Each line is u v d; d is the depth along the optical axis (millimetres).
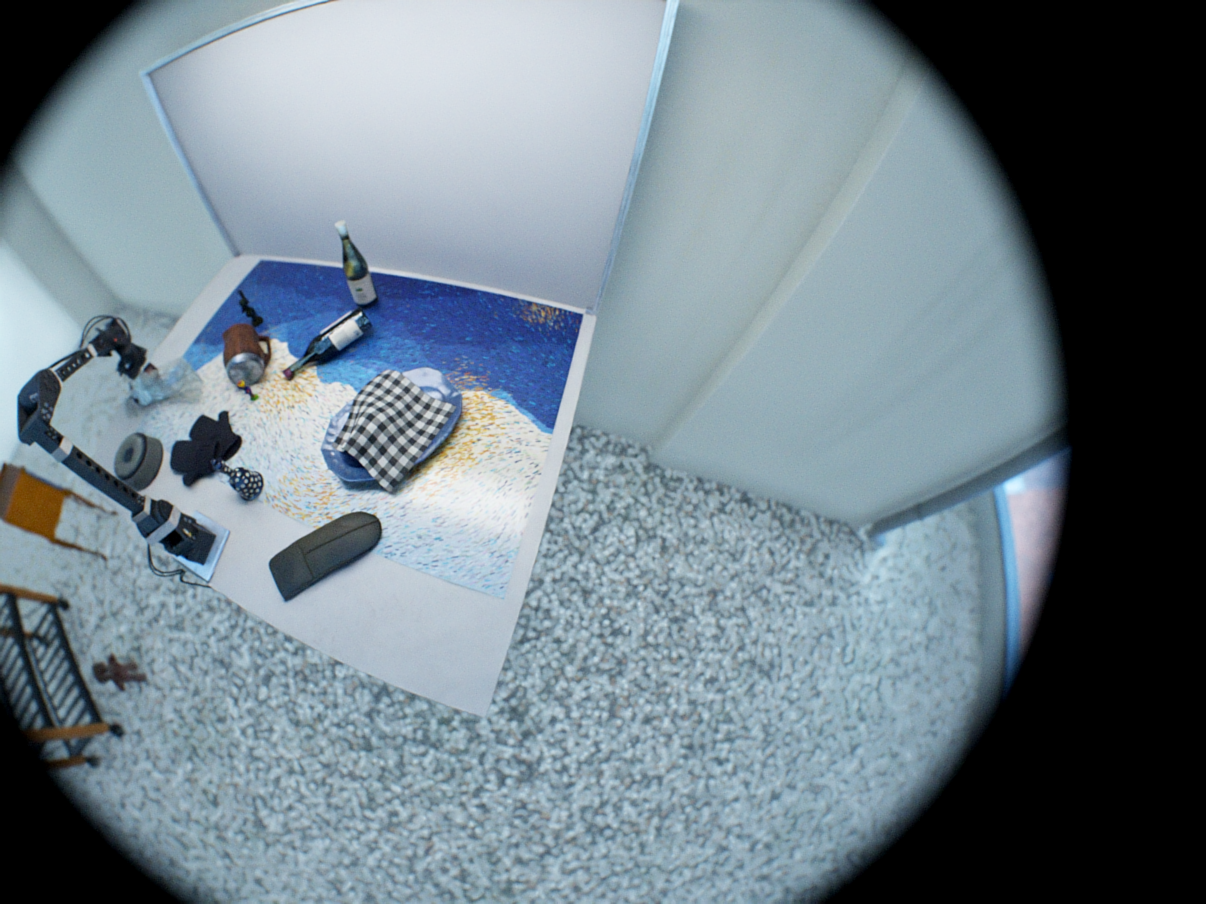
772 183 645
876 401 925
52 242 1567
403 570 788
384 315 1120
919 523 1630
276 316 1132
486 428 945
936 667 1169
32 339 1790
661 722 1283
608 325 1278
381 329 1093
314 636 710
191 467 843
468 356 1046
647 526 1697
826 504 1587
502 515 846
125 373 804
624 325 1251
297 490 861
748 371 1093
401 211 988
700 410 1360
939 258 474
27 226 1270
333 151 831
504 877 944
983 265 398
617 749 1237
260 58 567
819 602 1478
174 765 1029
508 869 966
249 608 725
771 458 1445
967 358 598
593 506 1743
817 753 1102
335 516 835
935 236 445
